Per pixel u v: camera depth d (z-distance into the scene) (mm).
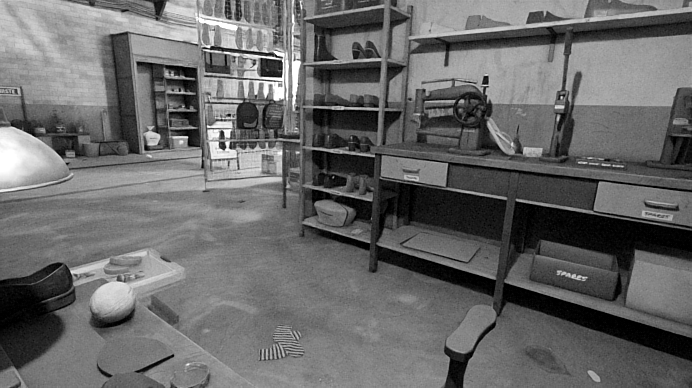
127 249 2709
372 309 2010
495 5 2223
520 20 2156
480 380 1512
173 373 629
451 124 2500
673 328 1555
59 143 6917
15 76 6287
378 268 2526
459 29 2371
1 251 2610
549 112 2140
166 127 8038
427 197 2695
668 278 1593
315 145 2858
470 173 1958
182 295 2092
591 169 1615
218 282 2255
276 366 1550
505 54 2232
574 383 1518
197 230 3155
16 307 777
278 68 4644
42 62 6539
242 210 3789
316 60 2719
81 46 6954
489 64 2295
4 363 639
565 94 1787
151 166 6124
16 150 529
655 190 1499
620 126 1956
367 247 2899
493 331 1851
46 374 634
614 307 1703
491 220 2440
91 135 7310
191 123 8701
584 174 1620
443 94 2090
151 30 7897
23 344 709
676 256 1711
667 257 1696
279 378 1483
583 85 2024
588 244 2129
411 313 1985
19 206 3676
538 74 2144
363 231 2854
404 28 2596
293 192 4649
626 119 1936
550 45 2078
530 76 2170
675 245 1900
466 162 1926
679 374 1601
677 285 1578
